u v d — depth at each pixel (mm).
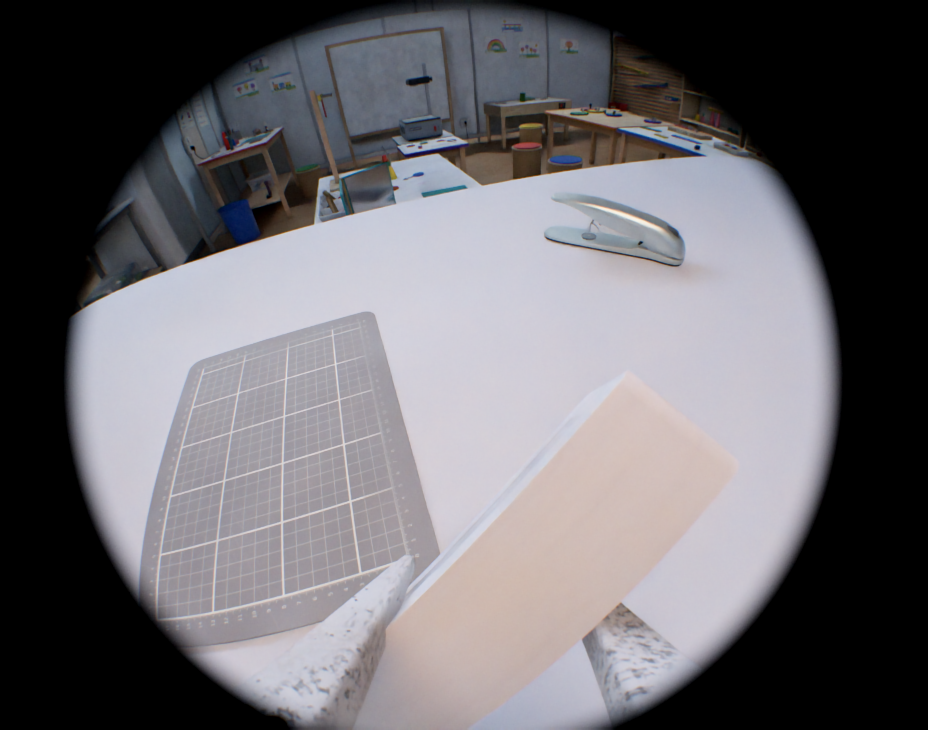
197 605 186
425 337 349
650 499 77
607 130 2353
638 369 288
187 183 2520
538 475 84
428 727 79
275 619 180
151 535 221
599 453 82
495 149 4210
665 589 172
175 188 2595
